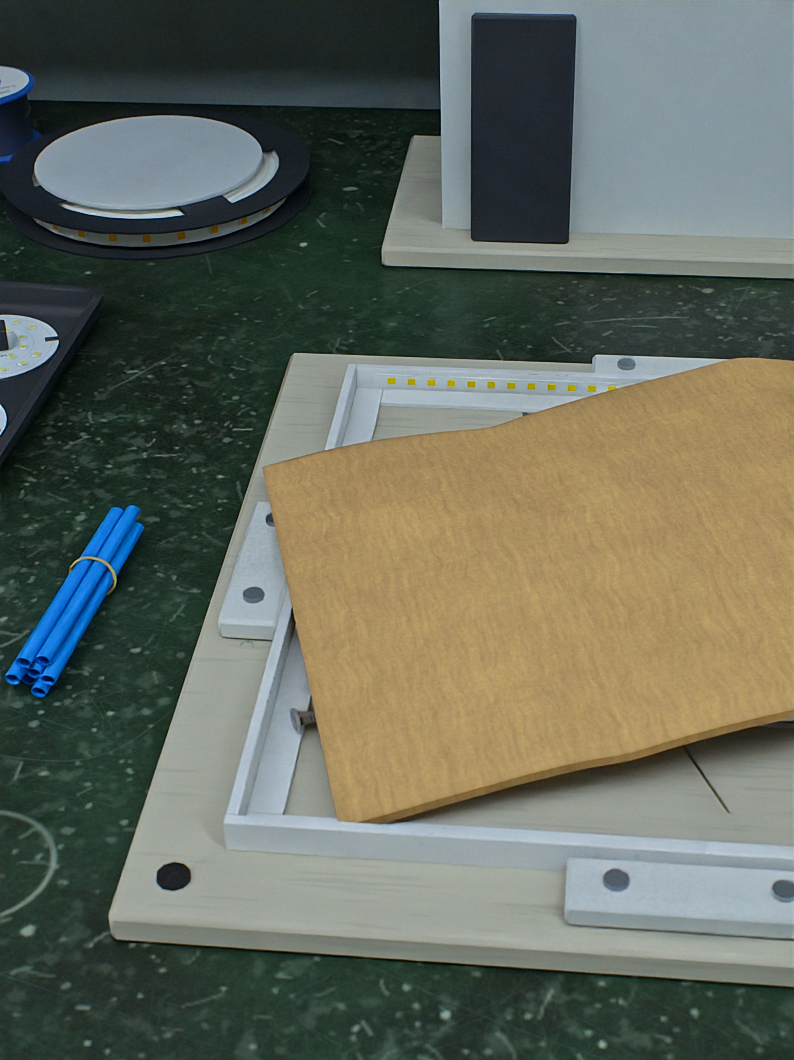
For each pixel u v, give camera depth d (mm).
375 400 816
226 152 1037
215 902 570
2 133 1072
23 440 821
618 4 880
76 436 823
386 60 1163
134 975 562
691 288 930
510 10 887
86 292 906
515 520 677
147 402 847
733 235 950
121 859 603
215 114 1091
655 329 895
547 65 894
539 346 883
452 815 600
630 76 902
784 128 910
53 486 789
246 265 961
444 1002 551
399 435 795
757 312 908
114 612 714
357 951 563
